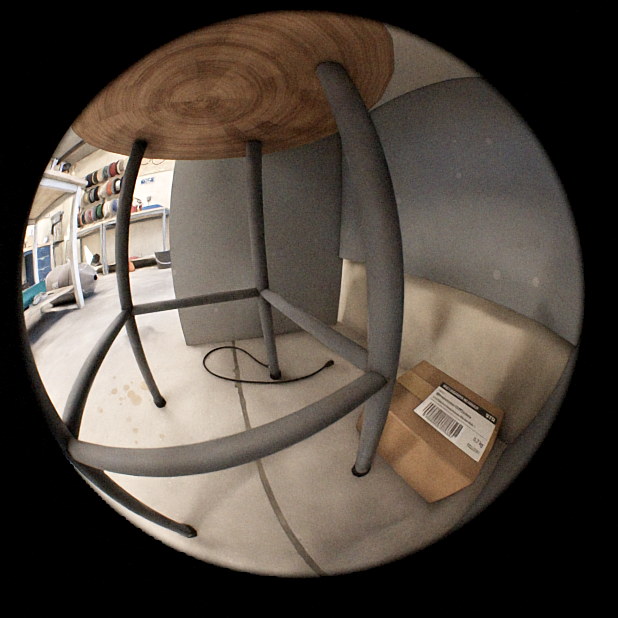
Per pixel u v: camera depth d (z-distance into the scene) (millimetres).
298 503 113
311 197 477
